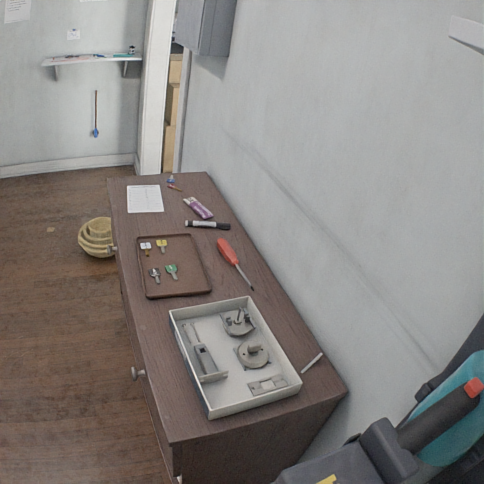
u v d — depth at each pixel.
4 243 2.035
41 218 2.306
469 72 0.374
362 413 0.647
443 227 0.460
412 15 0.435
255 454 0.724
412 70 0.465
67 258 2.038
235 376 0.669
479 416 0.288
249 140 1.007
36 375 1.386
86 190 2.672
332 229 0.707
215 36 1.024
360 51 0.559
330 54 0.635
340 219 0.680
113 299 1.851
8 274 1.834
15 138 2.563
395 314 0.562
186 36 1.139
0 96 2.313
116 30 2.417
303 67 0.724
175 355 0.691
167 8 2.161
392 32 0.482
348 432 0.690
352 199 0.642
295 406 0.632
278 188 0.887
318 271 0.765
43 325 1.618
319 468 0.279
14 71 2.256
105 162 3.005
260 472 0.833
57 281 1.875
